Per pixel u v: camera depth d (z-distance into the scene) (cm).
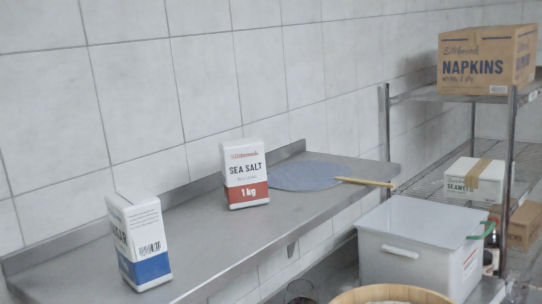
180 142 113.3
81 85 92.8
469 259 147.4
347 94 167.2
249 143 103.8
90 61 93.8
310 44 147.2
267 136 137.2
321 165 132.3
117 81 98.7
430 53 216.6
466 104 262.0
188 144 115.3
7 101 83.0
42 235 90.7
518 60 165.4
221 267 82.0
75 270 85.6
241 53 125.0
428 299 139.6
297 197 111.1
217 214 105.3
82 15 91.3
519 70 168.3
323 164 133.0
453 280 139.0
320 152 159.0
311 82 150.1
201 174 119.7
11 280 84.1
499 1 256.5
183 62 111.0
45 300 76.5
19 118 84.9
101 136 97.5
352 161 134.6
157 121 107.5
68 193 93.6
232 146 102.8
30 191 88.2
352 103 170.5
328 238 170.2
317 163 134.5
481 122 280.4
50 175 90.4
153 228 75.0
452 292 140.1
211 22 115.8
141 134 104.7
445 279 139.5
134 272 75.0
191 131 115.4
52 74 88.3
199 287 76.9
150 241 75.1
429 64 217.3
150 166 107.6
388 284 144.5
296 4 139.6
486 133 280.2
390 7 182.7
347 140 171.1
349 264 178.6
